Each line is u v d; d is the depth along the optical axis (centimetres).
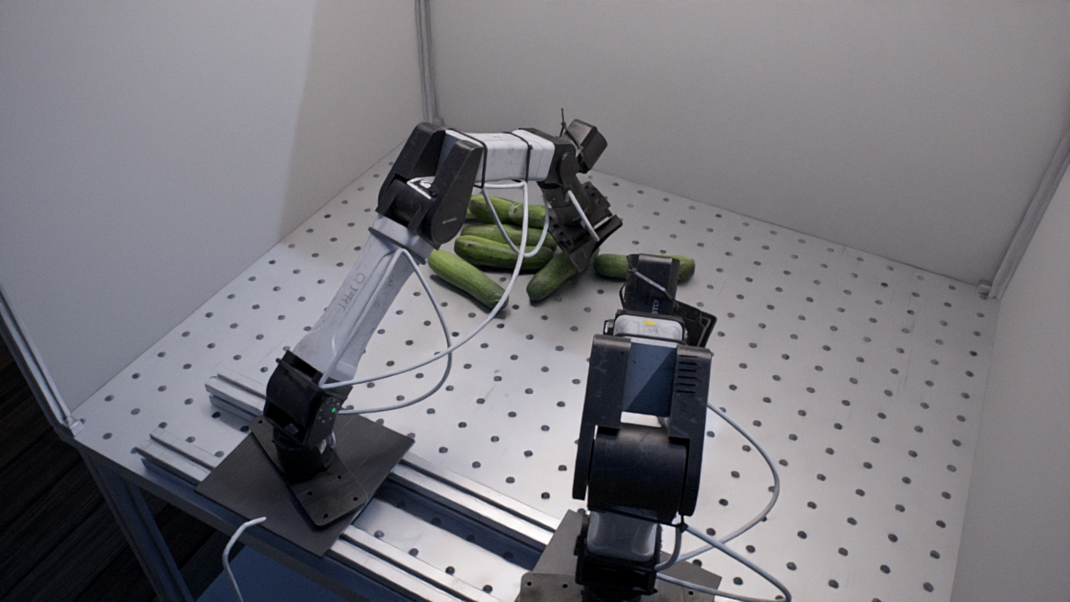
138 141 113.9
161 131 116.8
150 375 124.1
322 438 100.6
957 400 124.3
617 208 158.1
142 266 121.7
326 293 138.5
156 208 120.6
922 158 135.3
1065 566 66.3
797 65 136.0
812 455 116.1
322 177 153.3
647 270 90.9
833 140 140.6
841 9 127.6
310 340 99.6
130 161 113.7
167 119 117.1
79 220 109.5
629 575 88.2
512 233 144.7
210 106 123.5
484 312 136.0
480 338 131.6
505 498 105.0
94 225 111.8
